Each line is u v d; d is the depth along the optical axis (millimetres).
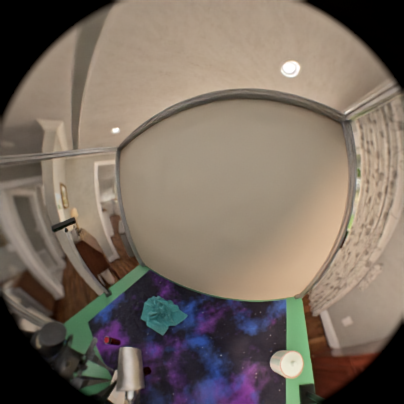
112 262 1368
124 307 222
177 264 467
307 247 227
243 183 268
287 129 171
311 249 219
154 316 238
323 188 168
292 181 214
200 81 398
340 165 103
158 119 285
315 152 151
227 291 411
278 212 251
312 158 164
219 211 313
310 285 210
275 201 248
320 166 156
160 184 367
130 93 282
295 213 230
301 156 181
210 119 242
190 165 306
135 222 515
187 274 466
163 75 235
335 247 144
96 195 1165
